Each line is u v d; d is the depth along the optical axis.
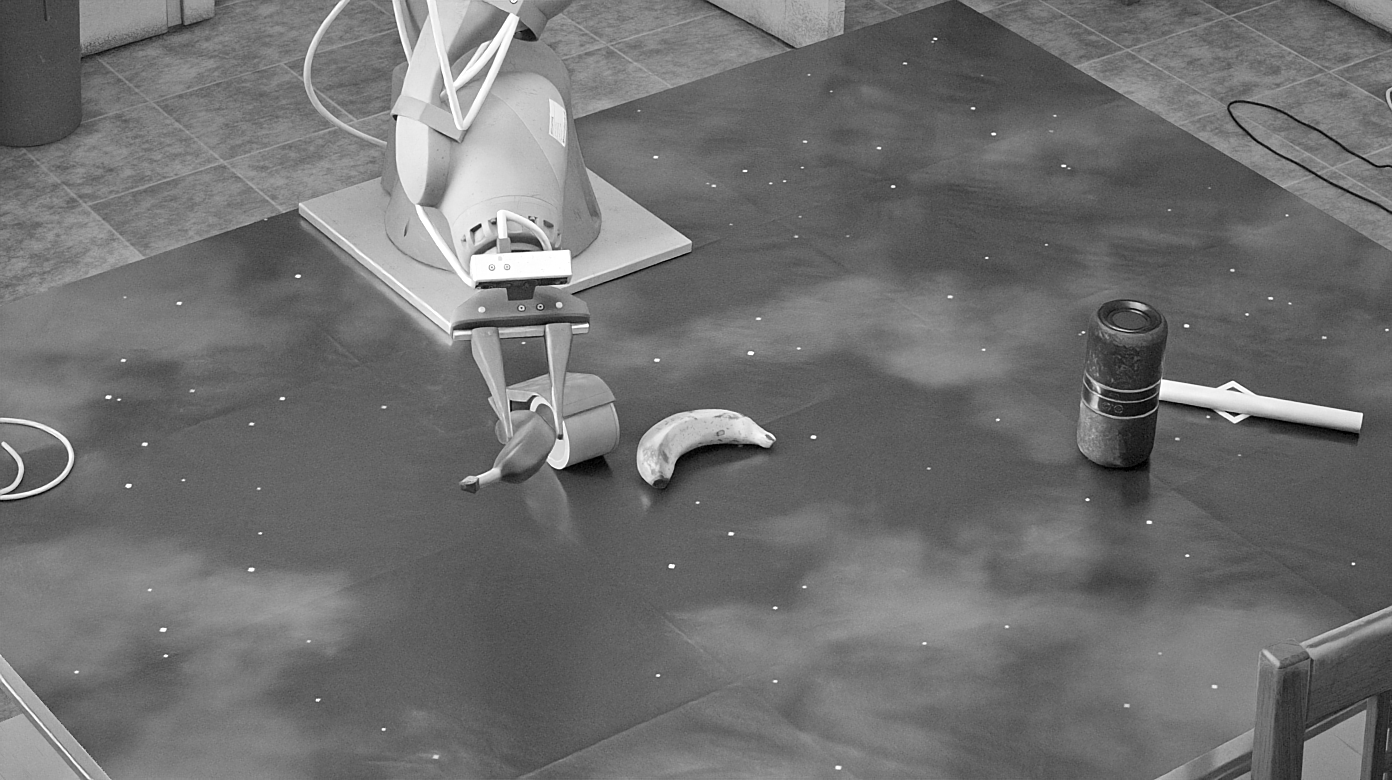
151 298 3.516
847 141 3.858
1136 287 3.595
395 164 3.669
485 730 2.911
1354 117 5.548
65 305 3.499
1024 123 3.910
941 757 2.898
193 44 5.648
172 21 5.704
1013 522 3.208
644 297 3.545
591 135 3.852
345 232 3.617
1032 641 3.045
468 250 3.000
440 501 3.210
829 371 3.430
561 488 3.235
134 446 3.275
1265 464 3.306
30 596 3.056
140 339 3.445
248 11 5.762
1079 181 3.794
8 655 2.979
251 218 5.143
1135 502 3.242
